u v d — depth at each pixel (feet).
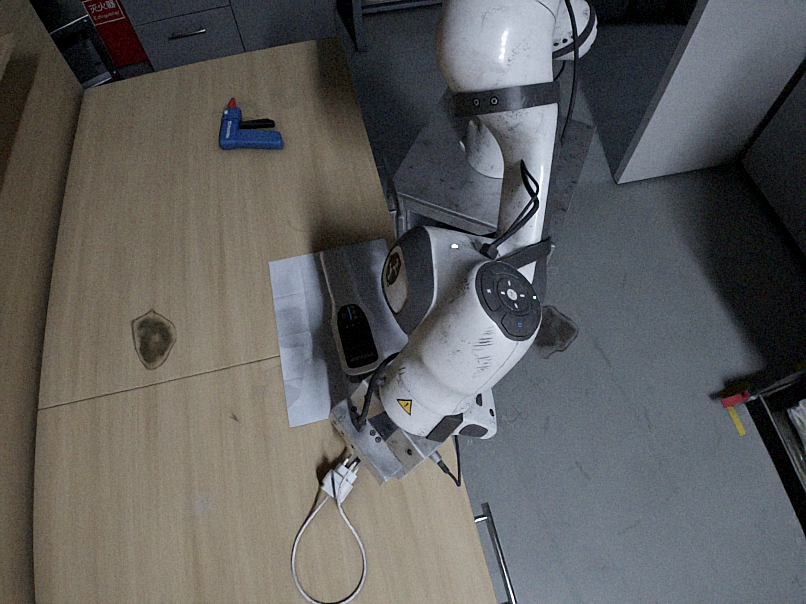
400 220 3.728
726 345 5.305
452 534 2.076
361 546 2.037
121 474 2.176
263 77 3.484
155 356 2.456
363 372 2.241
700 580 4.185
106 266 2.718
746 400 4.730
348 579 1.989
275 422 2.304
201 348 2.481
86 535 2.040
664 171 6.364
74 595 1.915
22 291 2.436
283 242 2.791
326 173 3.037
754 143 5.948
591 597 4.152
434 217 3.521
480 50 1.320
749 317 5.470
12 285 2.359
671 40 7.996
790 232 5.714
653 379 5.124
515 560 4.314
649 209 6.203
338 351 2.286
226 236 2.812
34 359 2.427
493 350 1.239
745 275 5.741
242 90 3.418
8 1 2.545
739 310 5.513
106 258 2.744
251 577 1.985
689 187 6.391
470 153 3.526
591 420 4.922
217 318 2.562
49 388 2.367
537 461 4.733
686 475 4.647
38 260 2.636
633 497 4.561
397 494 2.154
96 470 2.180
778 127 5.505
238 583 1.972
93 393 2.360
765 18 4.319
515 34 1.302
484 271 1.272
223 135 3.093
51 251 2.788
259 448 2.246
